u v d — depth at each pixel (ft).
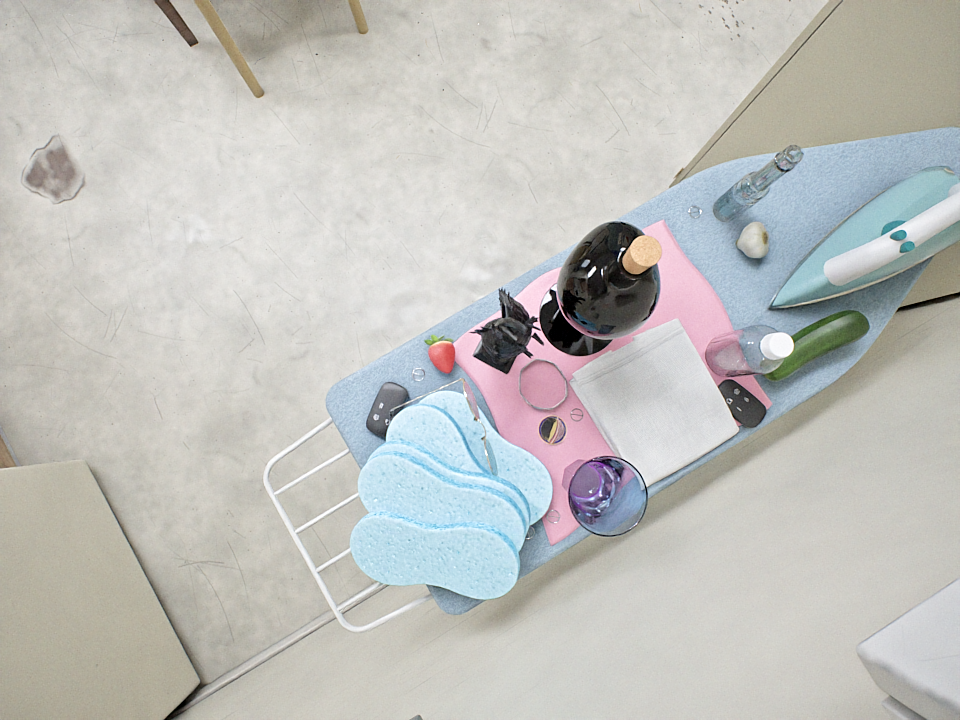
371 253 5.388
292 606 5.040
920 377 2.488
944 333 2.856
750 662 1.386
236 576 5.062
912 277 2.517
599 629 1.975
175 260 5.360
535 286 2.491
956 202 2.066
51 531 4.221
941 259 3.225
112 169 5.447
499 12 5.663
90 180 5.433
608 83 5.596
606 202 5.467
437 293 5.354
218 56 5.581
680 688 1.441
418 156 5.495
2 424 5.181
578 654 1.894
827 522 1.793
